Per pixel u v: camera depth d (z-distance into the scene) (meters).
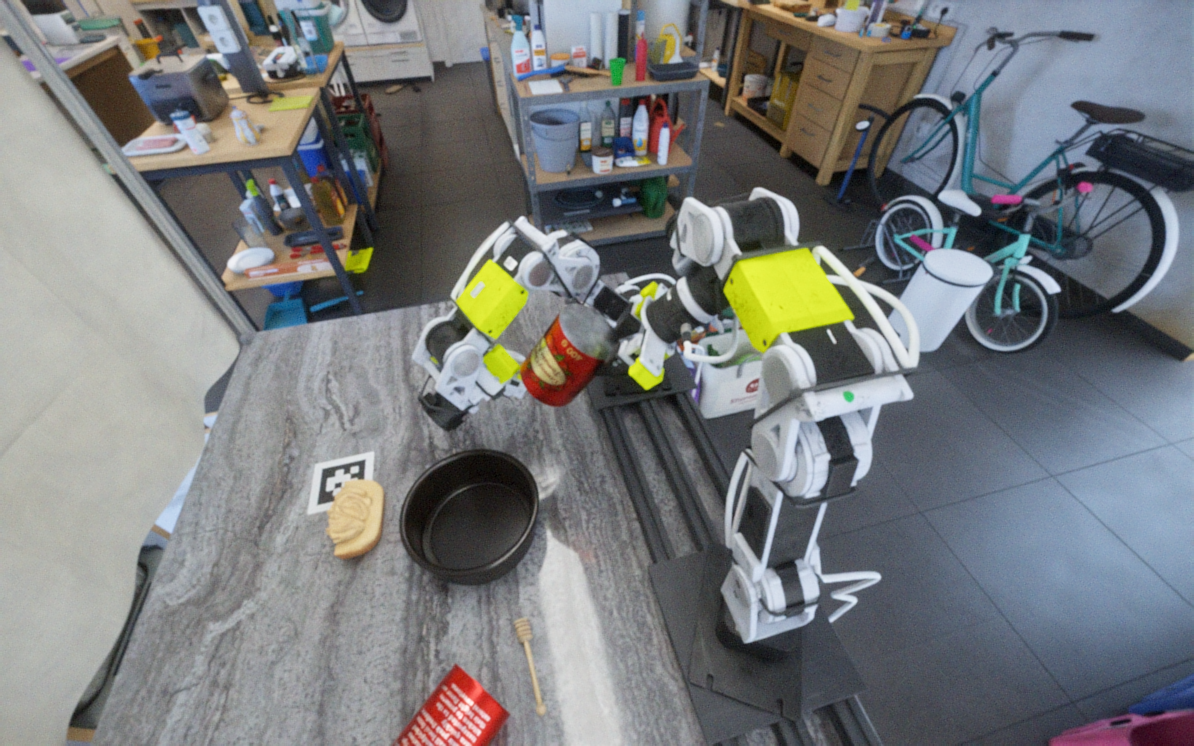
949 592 1.505
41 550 0.550
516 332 1.032
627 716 0.553
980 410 2.015
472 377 0.609
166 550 0.702
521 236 0.607
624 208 2.811
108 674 0.761
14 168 0.622
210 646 0.612
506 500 0.748
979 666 1.363
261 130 1.977
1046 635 1.415
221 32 2.143
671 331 0.509
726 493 0.719
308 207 2.050
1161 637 1.407
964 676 1.346
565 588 0.655
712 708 0.527
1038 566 1.557
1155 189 1.908
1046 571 1.545
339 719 0.555
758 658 0.552
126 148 1.814
